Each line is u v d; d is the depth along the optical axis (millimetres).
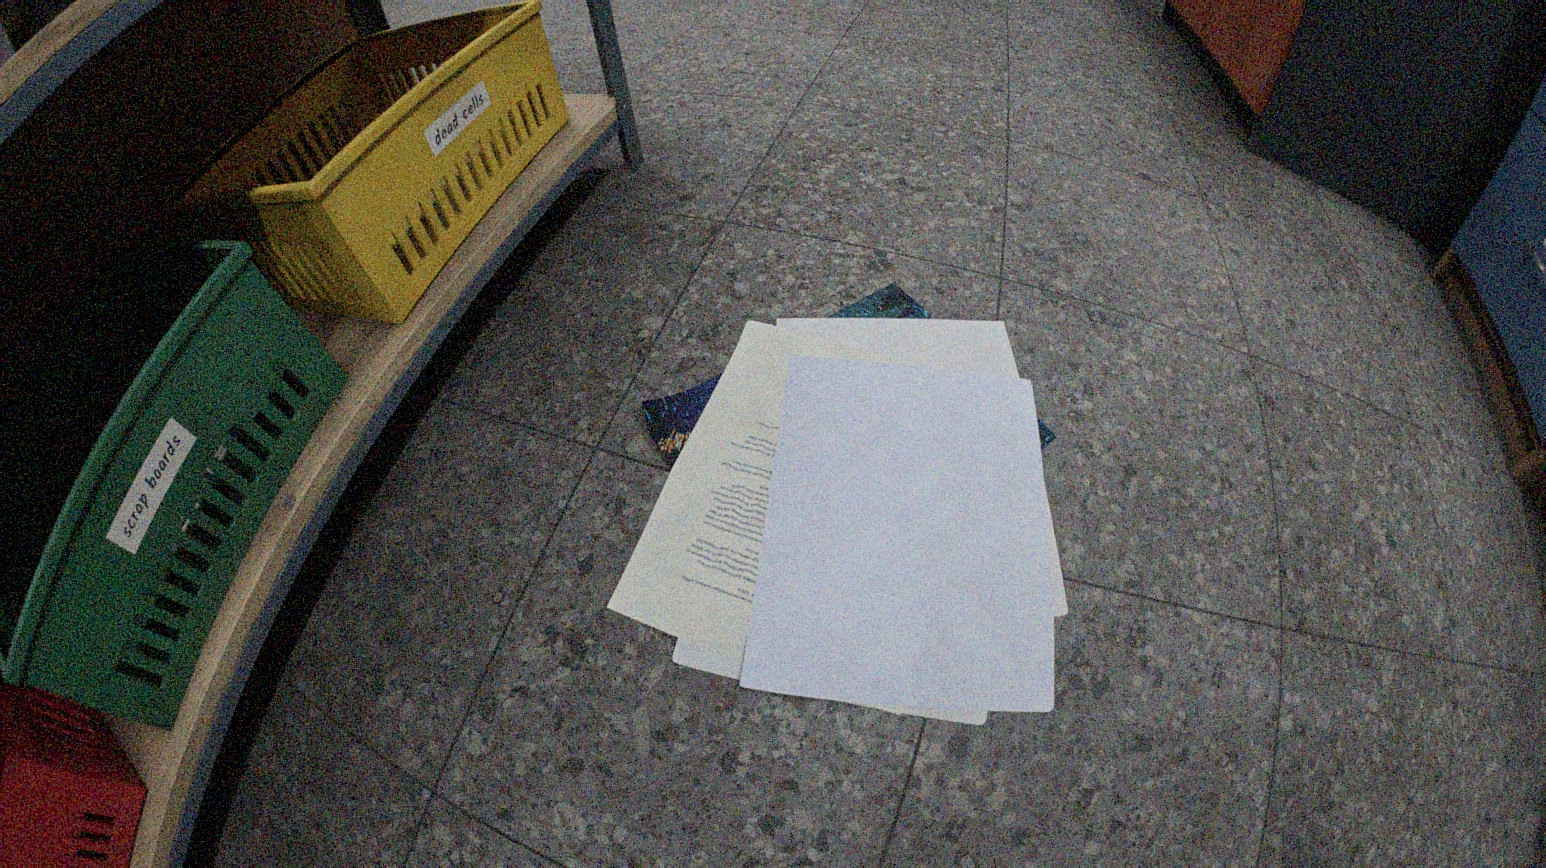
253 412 390
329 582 415
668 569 411
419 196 410
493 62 440
